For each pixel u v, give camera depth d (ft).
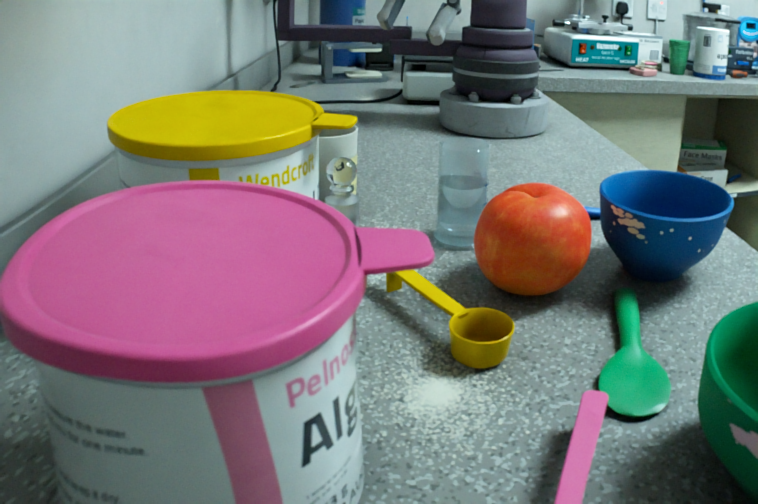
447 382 0.877
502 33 2.546
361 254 0.548
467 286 1.239
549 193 1.203
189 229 0.573
